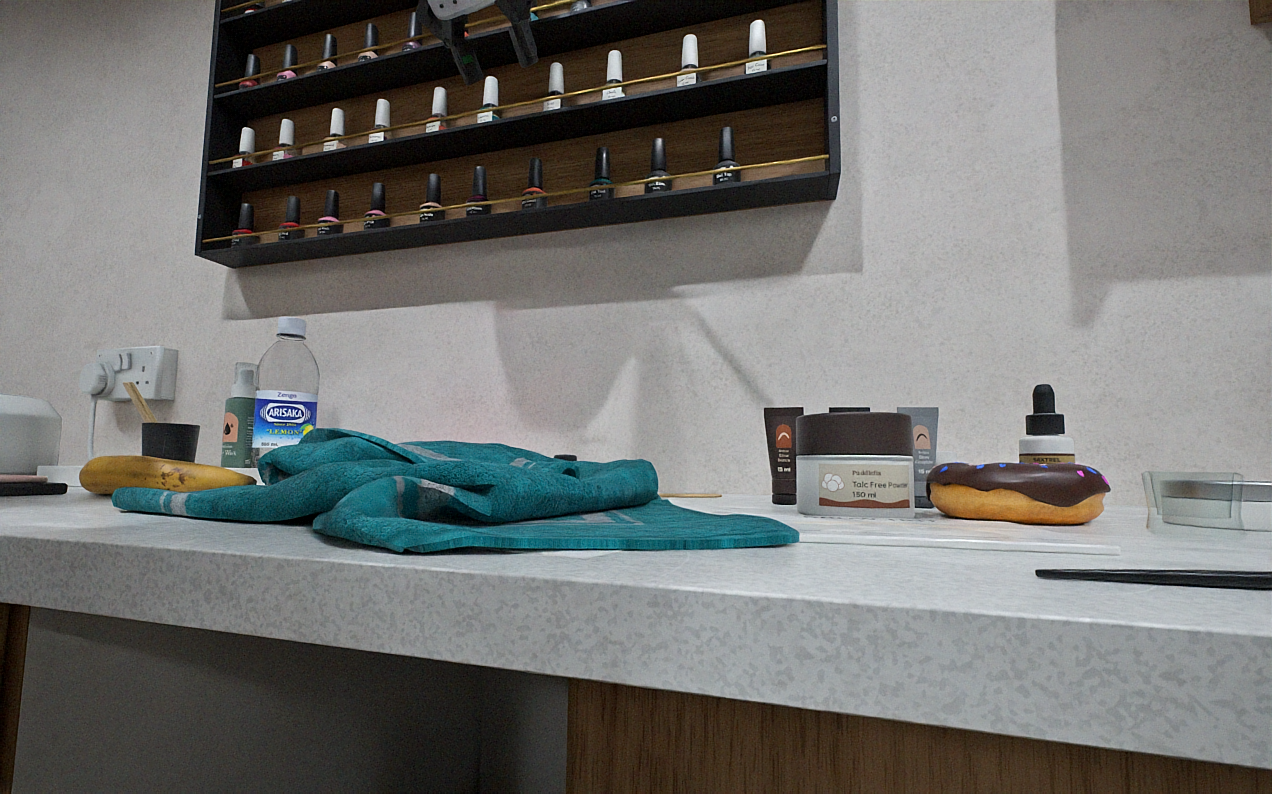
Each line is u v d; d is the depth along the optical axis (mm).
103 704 311
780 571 173
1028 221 576
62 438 975
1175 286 536
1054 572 166
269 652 411
